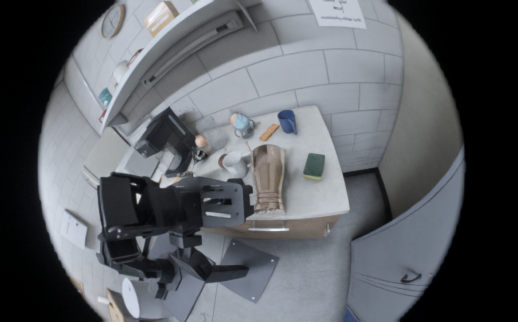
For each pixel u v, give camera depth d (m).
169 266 0.422
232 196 0.142
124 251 0.082
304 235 0.839
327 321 0.446
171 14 0.213
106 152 0.880
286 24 0.358
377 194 0.954
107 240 0.064
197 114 0.857
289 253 1.037
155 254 0.521
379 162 0.958
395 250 0.232
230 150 0.718
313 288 0.744
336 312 0.480
